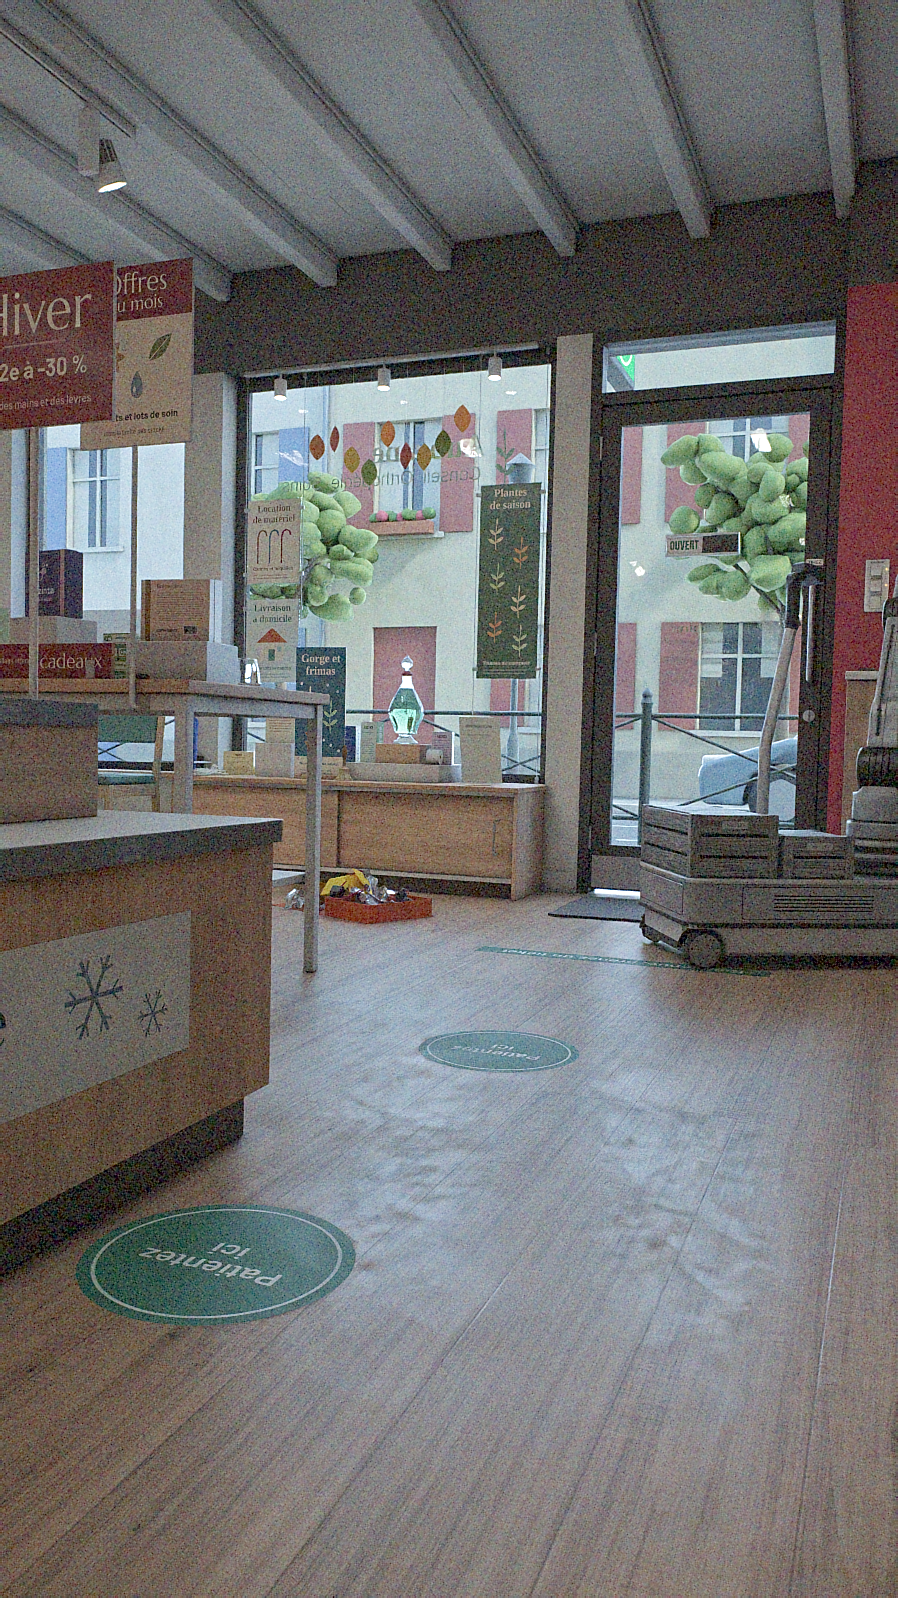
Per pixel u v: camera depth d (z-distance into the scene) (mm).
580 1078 2288
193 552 5838
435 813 5020
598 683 5131
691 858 3427
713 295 4891
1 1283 1378
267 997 1910
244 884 1828
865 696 4275
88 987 1479
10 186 4850
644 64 3662
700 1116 2069
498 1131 1963
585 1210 1637
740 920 3439
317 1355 1234
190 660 2786
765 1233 1573
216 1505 989
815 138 4319
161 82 4053
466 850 4975
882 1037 2678
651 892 3764
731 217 4853
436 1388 1176
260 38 3697
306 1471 1038
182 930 1671
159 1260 1447
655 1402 1160
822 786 4804
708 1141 1938
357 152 4364
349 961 3448
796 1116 2082
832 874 3487
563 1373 1210
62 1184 1449
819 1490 1028
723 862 3442
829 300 4729
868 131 4262
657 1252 1506
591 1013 2849
